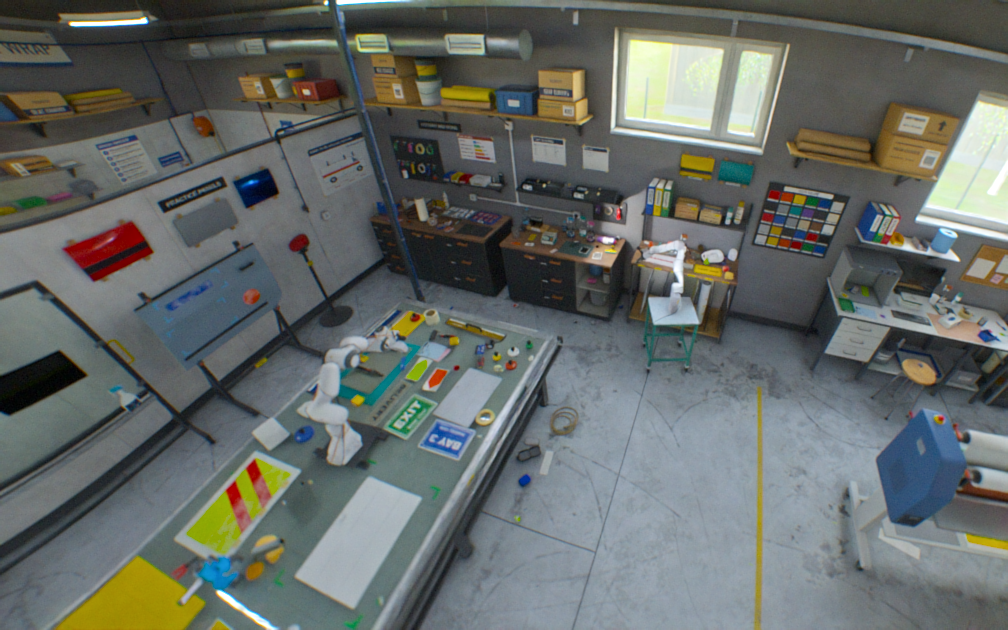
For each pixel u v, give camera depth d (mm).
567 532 2733
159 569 1547
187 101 4964
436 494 2068
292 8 3658
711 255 4258
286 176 3718
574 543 2674
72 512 2323
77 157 3912
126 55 4129
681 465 3230
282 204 3742
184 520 1746
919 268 3668
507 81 3872
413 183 5021
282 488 1970
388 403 2519
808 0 2825
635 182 4178
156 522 2364
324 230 4318
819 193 3696
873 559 2637
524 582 2440
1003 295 3739
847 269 3706
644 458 3265
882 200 3570
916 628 2257
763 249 4235
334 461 2099
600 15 3291
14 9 3318
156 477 2623
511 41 3031
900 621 2297
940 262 3748
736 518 2882
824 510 2947
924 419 2203
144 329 2683
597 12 3282
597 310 4735
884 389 4026
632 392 3838
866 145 3075
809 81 3167
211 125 5146
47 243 2053
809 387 4010
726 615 2346
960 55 2724
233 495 1890
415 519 1953
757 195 3896
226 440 2988
